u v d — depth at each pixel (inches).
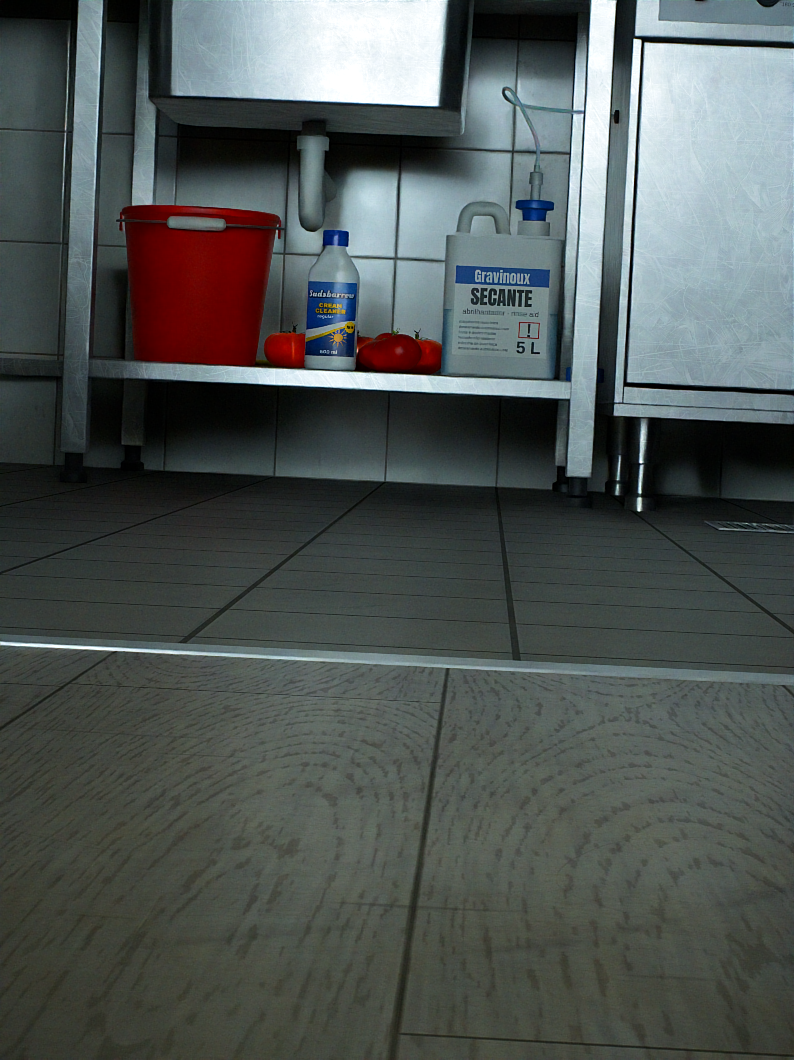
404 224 171.88
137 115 169.33
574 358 144.60
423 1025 23.39
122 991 24.15
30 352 173.30
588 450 144.86
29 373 170.73
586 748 42.89
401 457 172.73
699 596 79.52
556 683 52.69
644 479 144.78
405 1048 22.53
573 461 144.92
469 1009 24.09
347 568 84.66
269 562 85.79
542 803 36.75
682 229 142.38
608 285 157.34
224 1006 23.75
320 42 147.20
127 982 24.52
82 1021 22.94
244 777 37.87
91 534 96.85
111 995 23.97
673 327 142.70
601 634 64.57
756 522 136.25
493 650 59.06
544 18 170.79
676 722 47.06
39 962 25.19
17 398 173.50
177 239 147.48
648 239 142.49
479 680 52.56
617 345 143.51
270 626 62.42
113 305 172.91
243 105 150.02
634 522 129.25
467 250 147.55
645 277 142.61
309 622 64.02
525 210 149.46
